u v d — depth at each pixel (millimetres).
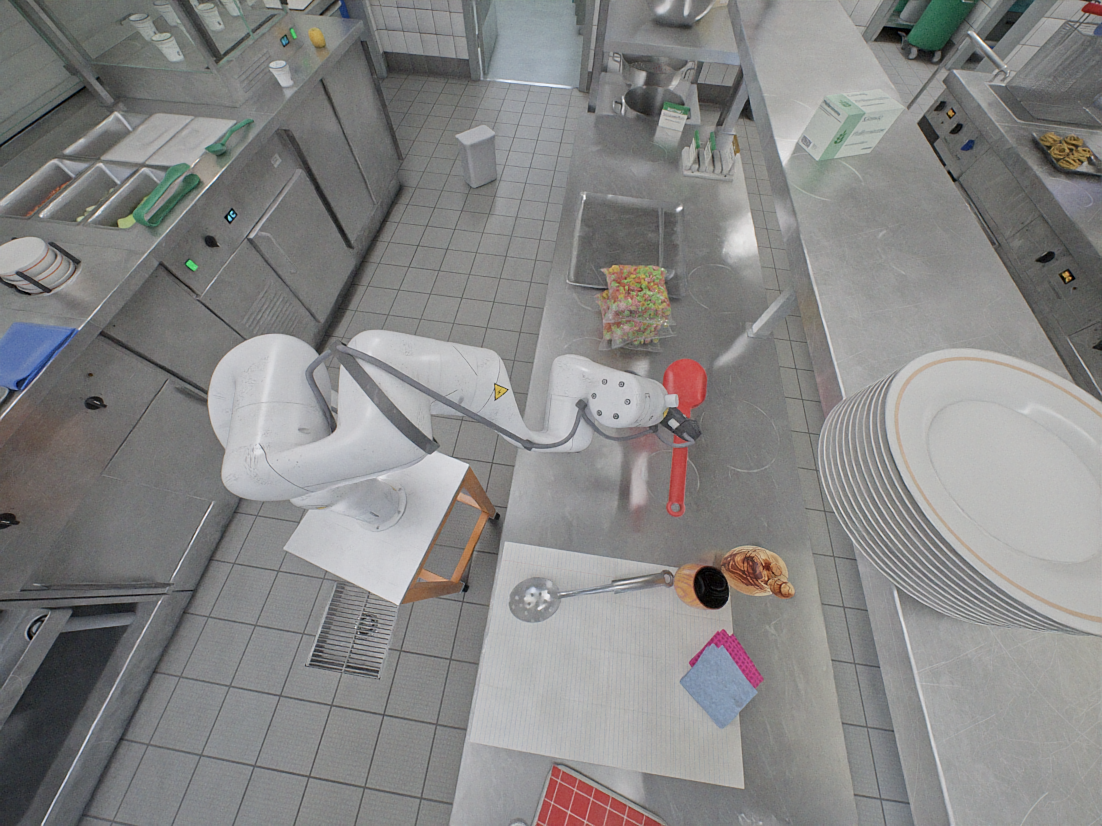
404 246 2362
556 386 495
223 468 313
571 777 563
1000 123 1464
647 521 753
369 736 1264
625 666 639
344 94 1823
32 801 1036
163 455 1206
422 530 835
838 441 382
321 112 1714
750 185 2763
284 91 1491
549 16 4106
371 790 1201
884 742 1292
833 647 1421
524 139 2958
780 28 988
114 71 1363
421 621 1425
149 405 1146
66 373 936
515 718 603
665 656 647
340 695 1313
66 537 996
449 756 1246
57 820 1085
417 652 1379
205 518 1409
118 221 1165
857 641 1432
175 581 1322
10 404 831
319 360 340
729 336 976
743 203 1236
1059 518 307
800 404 1911
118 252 1057
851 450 359
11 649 987
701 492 783
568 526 744
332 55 1669
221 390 371
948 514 294
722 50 1277
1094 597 269
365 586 780
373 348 334
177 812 1162
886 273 566
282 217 1527
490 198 2605
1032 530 302
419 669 1355
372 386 313
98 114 1385
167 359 1176
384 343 340
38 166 1231
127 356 1065
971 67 3849
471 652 1384
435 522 844
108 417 1039
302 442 334
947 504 299
